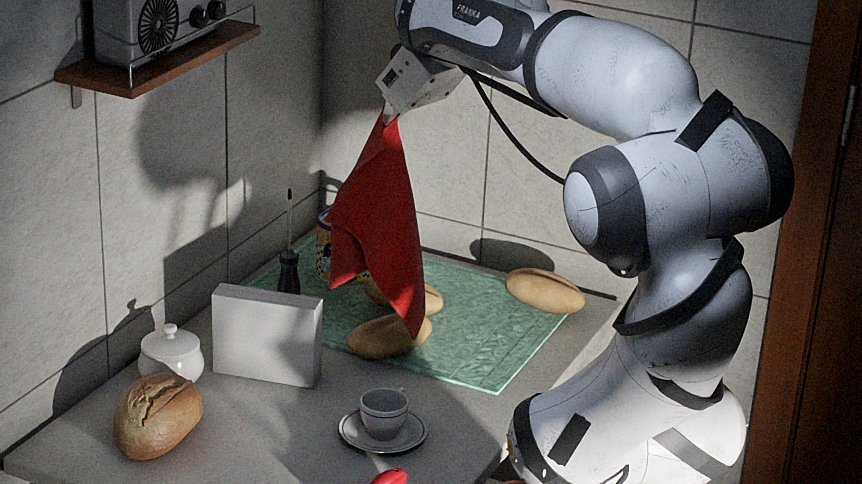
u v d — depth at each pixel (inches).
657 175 55.01
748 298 56.36
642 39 57.92
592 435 61.77
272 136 96.46
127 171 83.10
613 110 57.29
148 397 78.36
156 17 76.20
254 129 94.25
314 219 104.25
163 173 86.32
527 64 61.06
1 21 71.17
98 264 82.63
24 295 77.43
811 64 85.75
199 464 78.44
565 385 63.42
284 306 83.60
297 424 82.15
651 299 56.82
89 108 78.80
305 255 99.46
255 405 83.61
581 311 94.82
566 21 61.12
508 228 98.72
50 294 79.37
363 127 100.65
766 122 88.64
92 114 79.14
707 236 56.42
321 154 102.88
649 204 54.82
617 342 59.80
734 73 88.38
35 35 73.59
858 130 86.51
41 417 81.12
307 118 100.07
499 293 96.07
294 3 95.18
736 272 56.37
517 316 93.53
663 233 55.29
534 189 96.85
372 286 93.00
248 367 85.76
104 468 77.75
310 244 100.91
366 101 99.81
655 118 56.83
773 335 92.90
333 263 81.50
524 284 93.72
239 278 96.79
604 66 57.69
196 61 78.23
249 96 92.83
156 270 87.93
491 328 92.06
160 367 82.78
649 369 58.22
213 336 85.46
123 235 84.13
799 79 86.86
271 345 84.81
